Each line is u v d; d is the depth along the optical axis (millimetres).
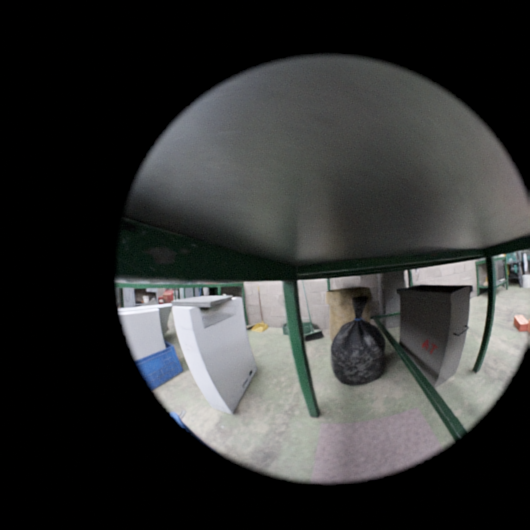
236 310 737
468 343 543
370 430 243
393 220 144
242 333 745
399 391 465
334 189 85
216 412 203
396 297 1535
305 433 254
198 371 261
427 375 455
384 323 1541
